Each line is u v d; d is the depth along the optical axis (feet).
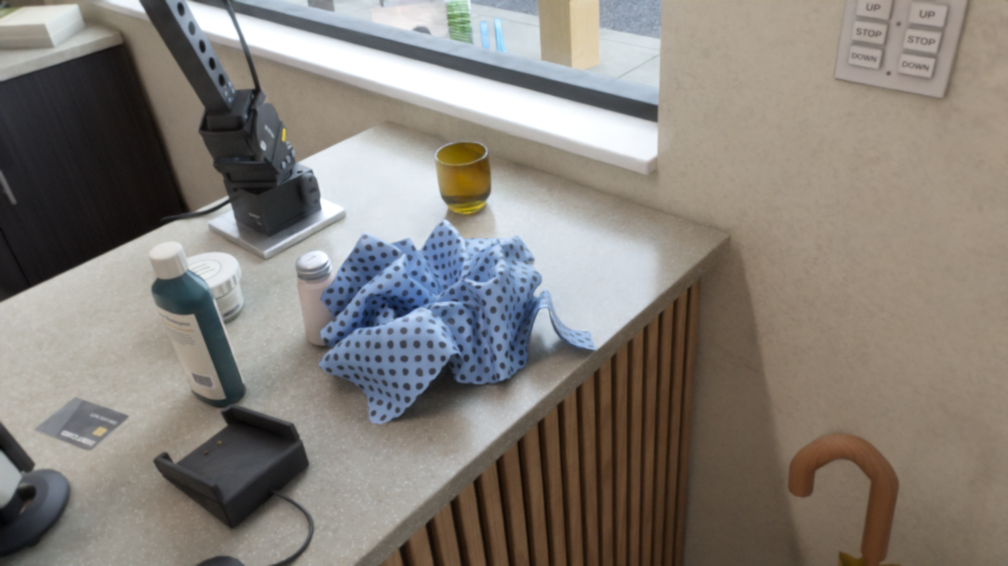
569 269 3.432
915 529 3.724
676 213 3.782
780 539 4.381
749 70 3.186
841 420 3.709
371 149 4.564
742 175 3.438
